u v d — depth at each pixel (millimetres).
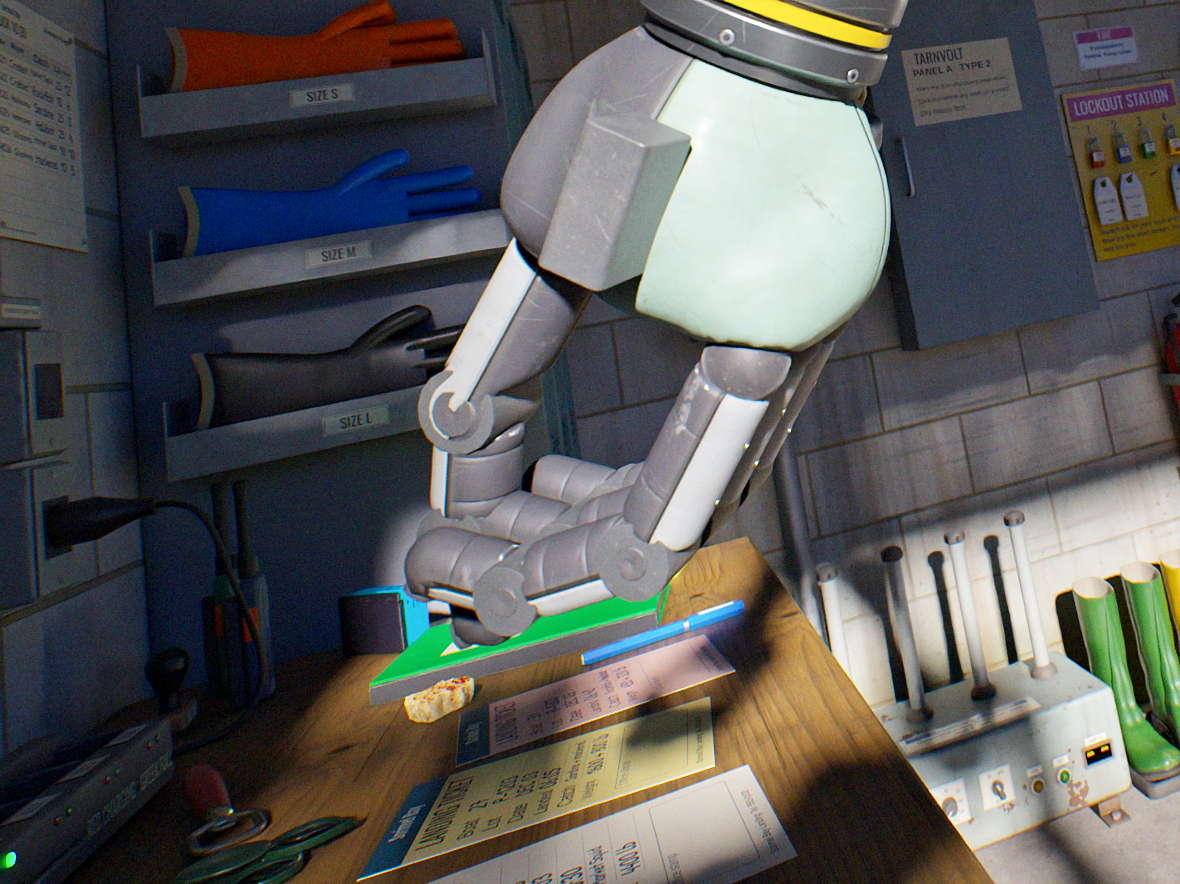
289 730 960
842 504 2729
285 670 1199
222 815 746
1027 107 2935
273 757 891
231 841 716
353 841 683
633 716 808
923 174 2805
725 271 231
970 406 2881
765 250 235
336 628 1334
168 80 1406
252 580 1095
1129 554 2926
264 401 1302
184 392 1339
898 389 2833
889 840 543
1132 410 3017
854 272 249
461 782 743
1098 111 3173
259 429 1285
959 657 2735
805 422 2745
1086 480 2934
